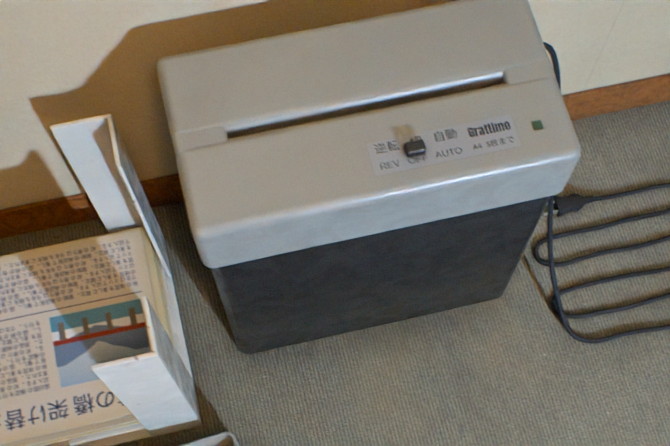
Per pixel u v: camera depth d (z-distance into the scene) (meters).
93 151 0.908
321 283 0.921
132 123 0.967
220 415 1.064
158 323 0.855
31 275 1.041
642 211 1.156
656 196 1.163
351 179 0.764
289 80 0.790
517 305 1.114
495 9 0.818
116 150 0.851
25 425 0.990
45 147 0.970
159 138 1.006
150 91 0.923
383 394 1.077
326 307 0.991
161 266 1.077
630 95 1.165
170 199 1.129
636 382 1.090
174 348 0.947
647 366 1.096
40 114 0.915
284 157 0.769
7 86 0.862
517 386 1.084
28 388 1.002
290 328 1.027
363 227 0.808
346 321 1.052
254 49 0.798
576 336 1.094
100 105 0.925
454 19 0.813
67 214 1.103
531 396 1.081
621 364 1.096
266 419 1.064
